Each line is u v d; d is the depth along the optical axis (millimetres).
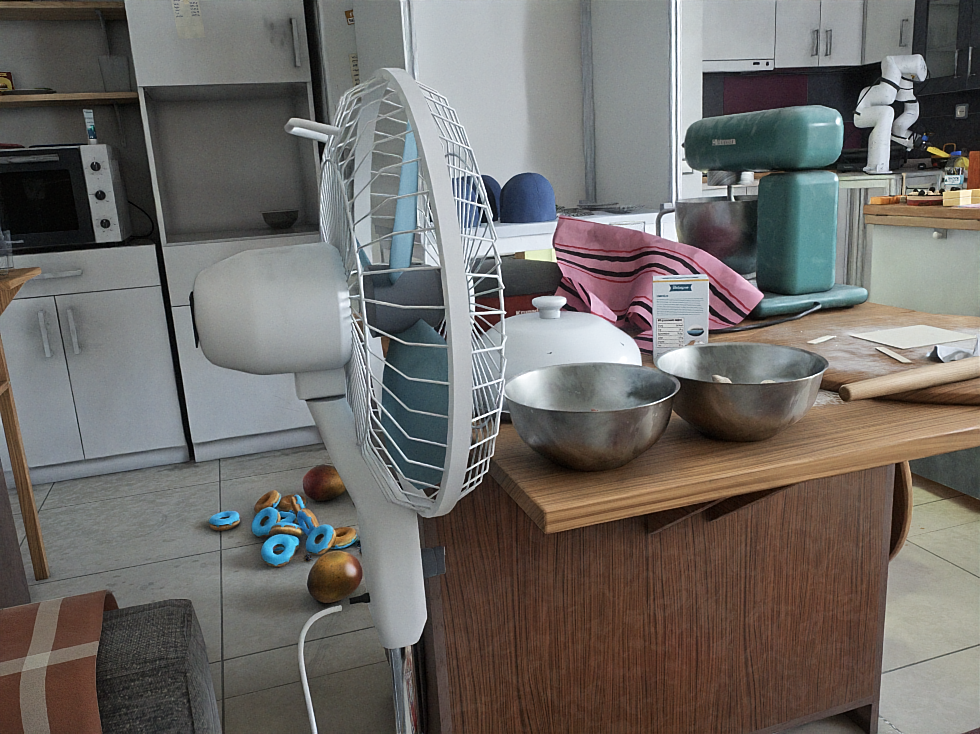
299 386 736
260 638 1935
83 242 2897
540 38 2919
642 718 1319
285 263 689
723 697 1363
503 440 805
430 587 1150
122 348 2978
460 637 1182
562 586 1218
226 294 672
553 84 2971
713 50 4461
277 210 3496
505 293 1217
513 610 1200
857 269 4248
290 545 2302
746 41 4511
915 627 1818
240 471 3057
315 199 3181
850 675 1445
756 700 1388
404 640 801
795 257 1267
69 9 2995
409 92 622
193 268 2968
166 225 3061
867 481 1361
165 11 2767
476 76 2868
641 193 2781
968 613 1859
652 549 1255
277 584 2188
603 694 1284
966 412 807
